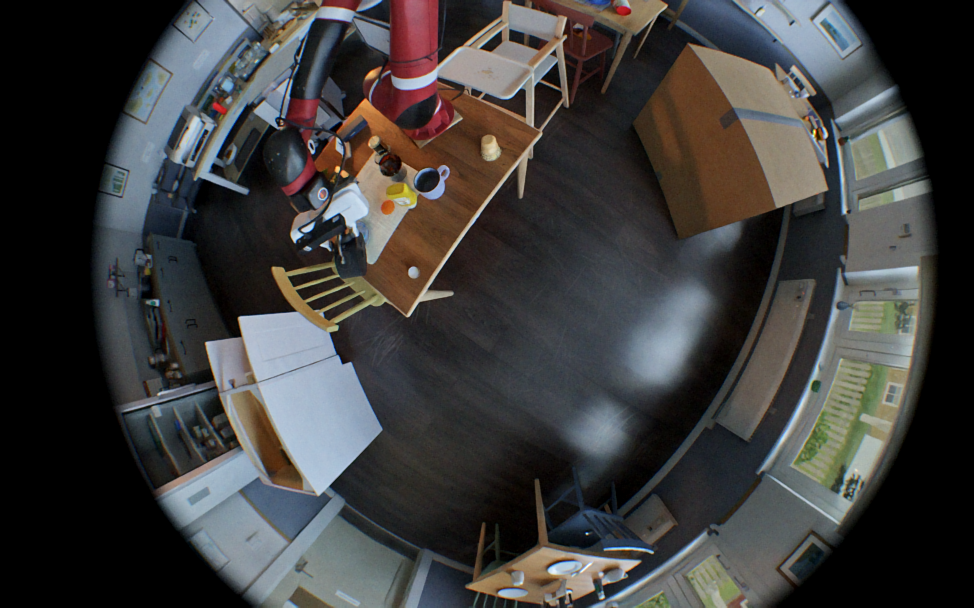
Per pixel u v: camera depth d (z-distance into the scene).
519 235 1.642
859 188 0.674
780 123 0.755
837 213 0.895
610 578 0.707
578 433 1.568
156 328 0.620
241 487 0.683
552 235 1.642
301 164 0.356
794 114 0.767
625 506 1.487
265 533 0.526
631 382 1.588
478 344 1.605
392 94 0.501
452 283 1.626
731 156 0.907
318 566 0.621
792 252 1.410
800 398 0.762
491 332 1.610
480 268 1.631
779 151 0.743
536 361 1.599
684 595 0.399
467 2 1.795
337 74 1.743
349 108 1.710
